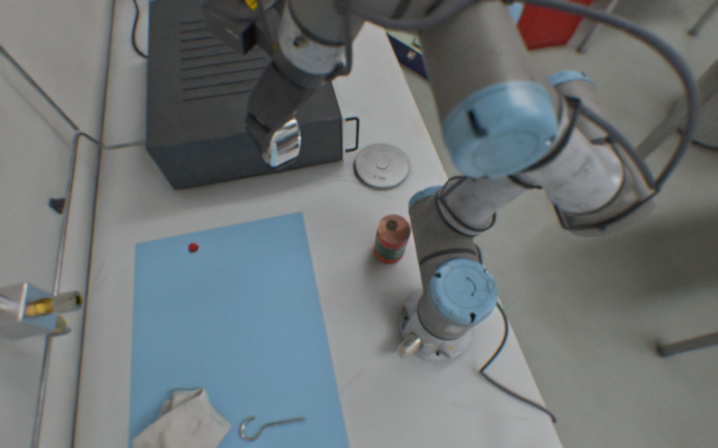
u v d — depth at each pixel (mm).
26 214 599
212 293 711
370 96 960
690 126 262
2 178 564
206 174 777
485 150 220
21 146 618
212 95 742
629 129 2121
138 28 1070
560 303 1642
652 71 2350
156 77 767
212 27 362
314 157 810
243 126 709
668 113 2184
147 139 691
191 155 720
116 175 833
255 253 750
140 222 779
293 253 752
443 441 603
